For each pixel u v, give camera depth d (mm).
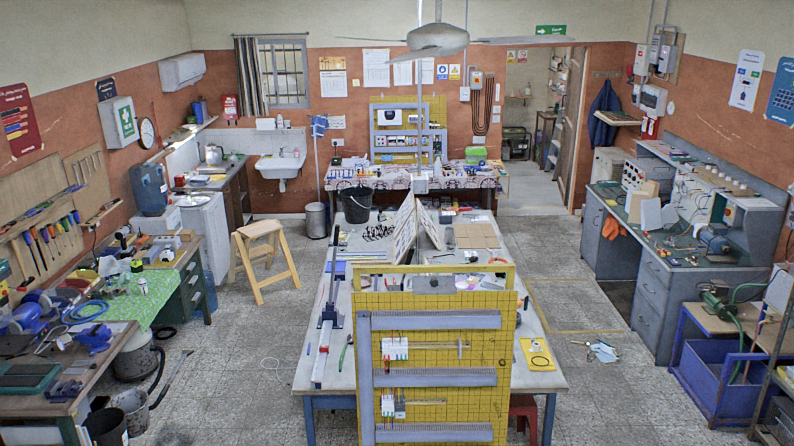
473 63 6175
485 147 6550
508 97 9101
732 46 4172
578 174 6666
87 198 4005
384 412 2429
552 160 8151
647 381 3954
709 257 3868
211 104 6392
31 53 3433
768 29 3768
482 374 2360
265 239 6385
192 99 6150
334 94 6324
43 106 3542
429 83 6265
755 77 3910
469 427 2507
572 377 4012
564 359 4208
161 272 3889
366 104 6369
